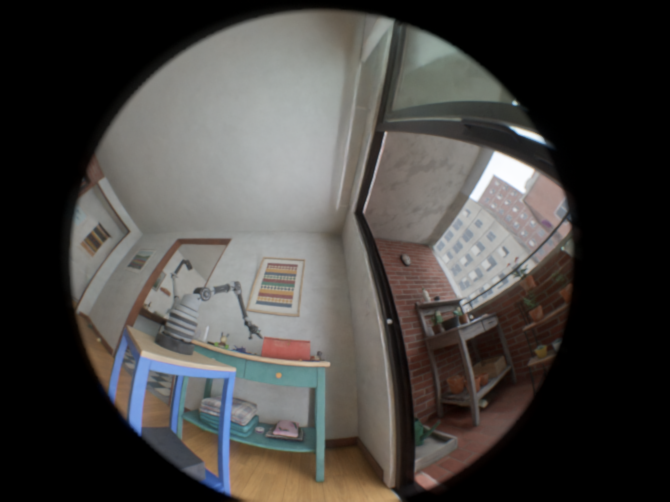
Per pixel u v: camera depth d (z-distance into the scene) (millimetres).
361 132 965
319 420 440
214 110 658
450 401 521
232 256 1584
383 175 1298
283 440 386
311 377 600
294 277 1459
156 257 1402
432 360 886
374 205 1615
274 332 1075
